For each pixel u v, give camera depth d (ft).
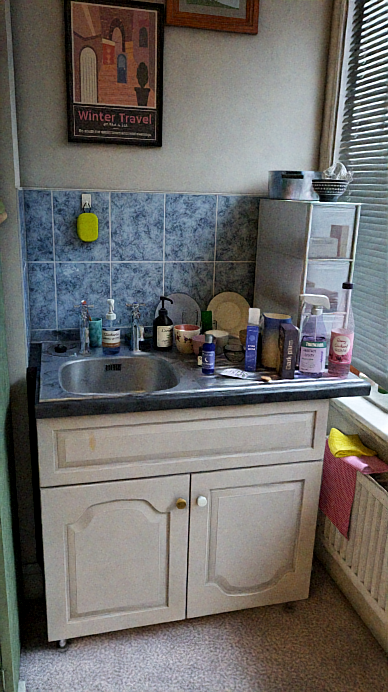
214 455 5.431
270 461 5.586
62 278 6.476
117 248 6.538
